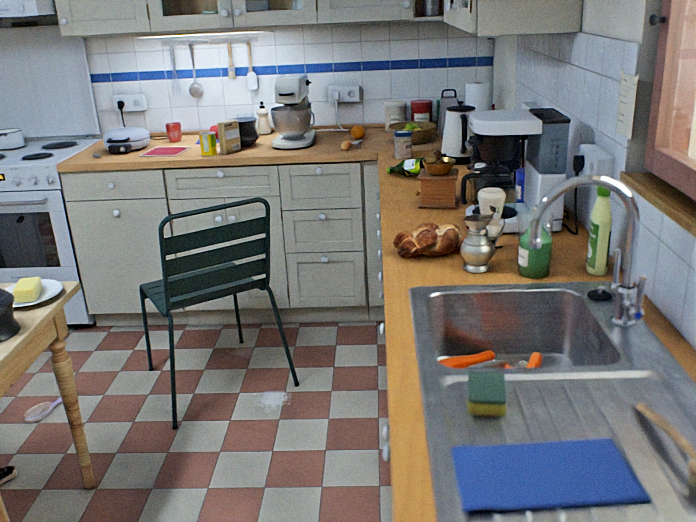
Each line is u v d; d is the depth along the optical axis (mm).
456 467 1024
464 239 1737
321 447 2516
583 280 1653
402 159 2919
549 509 942
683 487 969
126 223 3256
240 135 3248
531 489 974
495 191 1800
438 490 977
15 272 3359
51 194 3200
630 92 1609
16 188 3201
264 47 3500
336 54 3502
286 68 3536
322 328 3413
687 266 1341
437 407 1175
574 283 1631
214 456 2493
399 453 1066
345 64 3519
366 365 3056
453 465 1030
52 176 3173
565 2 1973
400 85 3551
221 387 2935
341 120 3629
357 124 3621
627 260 1379
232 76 3532
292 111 3137
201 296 2638
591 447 1056
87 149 3433
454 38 3454
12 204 3161
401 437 1104
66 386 2181
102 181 3181
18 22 3464
